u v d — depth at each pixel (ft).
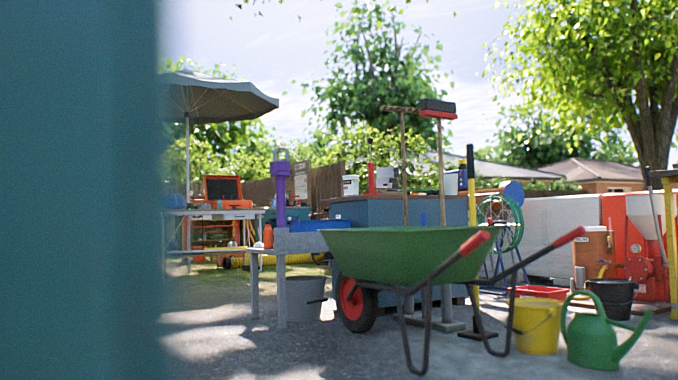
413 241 6.851
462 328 9.393
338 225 10.846
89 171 0.688
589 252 12.492
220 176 22.931
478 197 15.703
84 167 0.685
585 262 12.549
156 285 0.768
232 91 23.080
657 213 11.338
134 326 0.759
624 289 9.731
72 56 0.686
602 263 12.384
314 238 10.191
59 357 0.657
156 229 0.773
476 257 7.477
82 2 0.696
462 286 12.082
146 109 0.777
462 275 7.447
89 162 0.688
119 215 0.705
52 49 0.674
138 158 0.769
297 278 11.472
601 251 12.400
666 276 11.114
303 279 11.488
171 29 0.805
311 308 10.638
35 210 0.653
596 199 14.157
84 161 0.685
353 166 31.976
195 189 36.383
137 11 0.782
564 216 14.963
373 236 7.397
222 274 20.708
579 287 12.449
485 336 7.752
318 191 27.691
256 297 10.988
